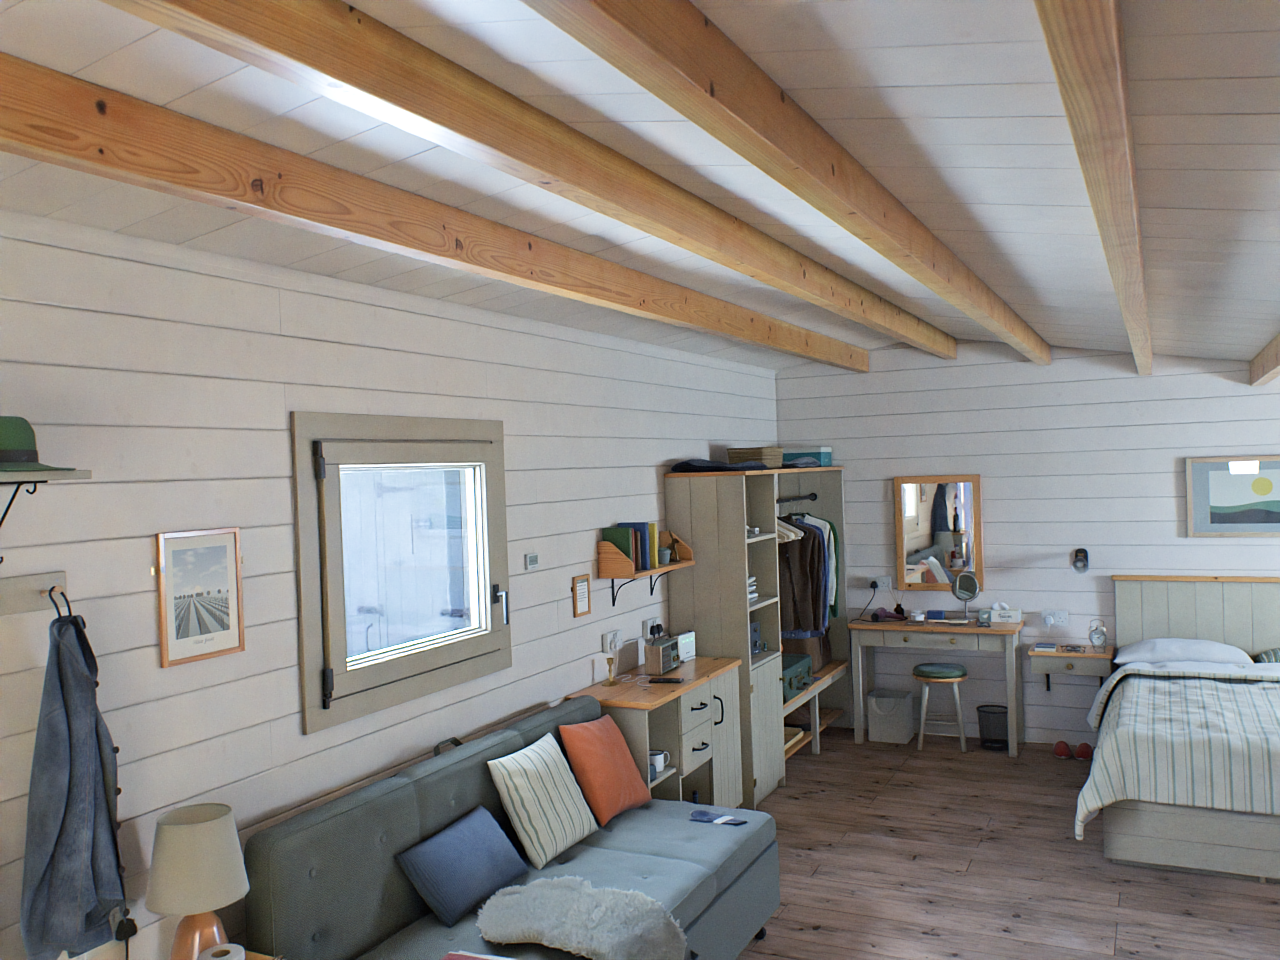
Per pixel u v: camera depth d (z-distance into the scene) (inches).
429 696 147.74
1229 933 152.52
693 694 190.17
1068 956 147.29
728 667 204.23
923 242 117.03
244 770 117.83
